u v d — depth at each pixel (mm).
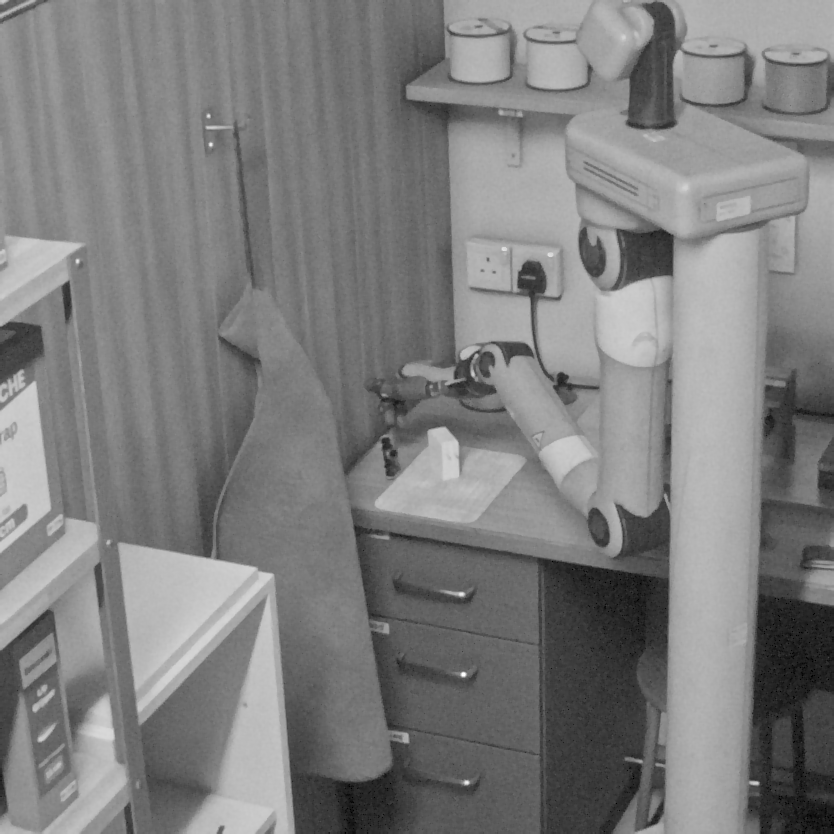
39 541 2298
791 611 3957
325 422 3215
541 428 3271
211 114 3060
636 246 2902
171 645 2682
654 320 2953
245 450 3197
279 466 3221
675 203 2657
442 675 3634
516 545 3433
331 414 3229
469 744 3671
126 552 2903
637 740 4166
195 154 3041
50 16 2651
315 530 3249
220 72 3073
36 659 2321
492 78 3650
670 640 3002
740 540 2888
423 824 3784
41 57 2647
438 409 3860
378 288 3687
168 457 3094
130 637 2703
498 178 3870
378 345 3720
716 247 2710
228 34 3078
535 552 3424
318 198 3425
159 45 2906
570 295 3908
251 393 3306
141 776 2491
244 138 3169
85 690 2594
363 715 3355
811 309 3730
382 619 3636
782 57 3437
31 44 2622
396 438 3761
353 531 3297
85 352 2253
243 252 3217
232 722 2985
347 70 3458
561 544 3400
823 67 3432
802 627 3961
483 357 3374
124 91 2843
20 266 2174
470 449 3706
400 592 3598
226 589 2804
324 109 3399
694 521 2882
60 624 2737
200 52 3012
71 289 2213
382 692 3700
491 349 3364
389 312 3744
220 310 3177
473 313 4003
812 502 3461
